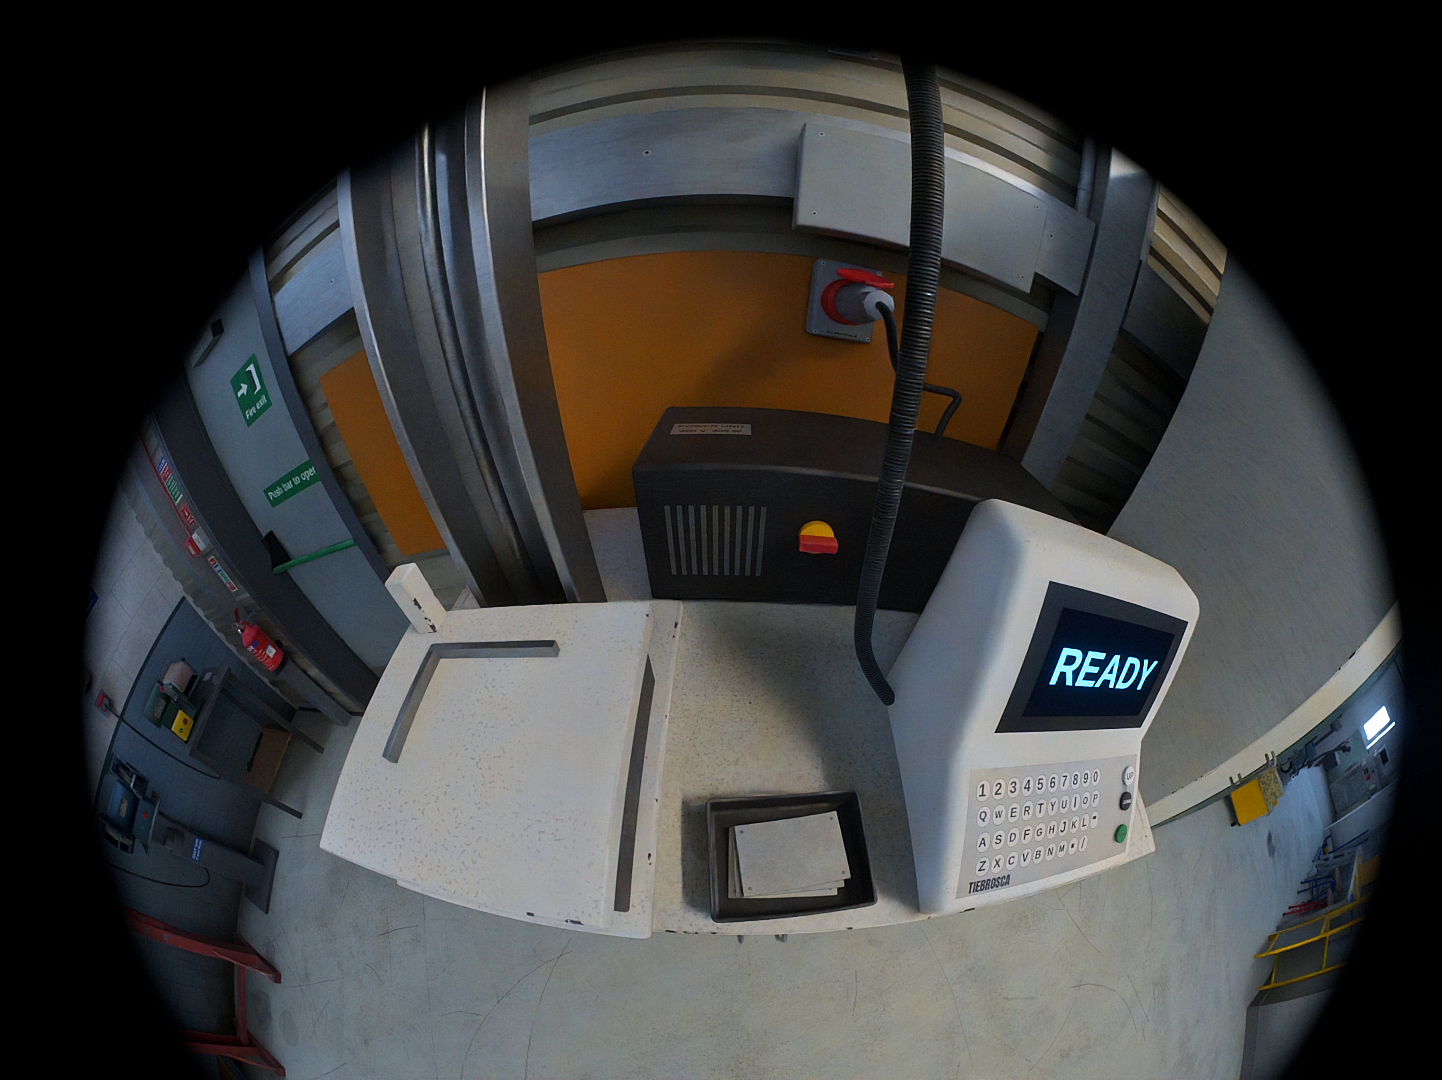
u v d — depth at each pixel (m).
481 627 0.279
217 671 0.669
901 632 0.459
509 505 0.252
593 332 0.405
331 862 1.039
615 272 0.324
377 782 0.198
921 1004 0.978
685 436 0.357
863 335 0.382
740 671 0.414
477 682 0.249
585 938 1.084
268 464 0.450
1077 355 0.304
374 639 1.220
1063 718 0.237
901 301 0.357
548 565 0.328
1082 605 0.188
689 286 0.357
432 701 0.238
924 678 0.298
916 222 0.072
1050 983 0.952
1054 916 1.108
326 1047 0.533
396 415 0.148
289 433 0.420
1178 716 0.370
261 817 1.031
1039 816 0.252
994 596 0.201
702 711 0.385
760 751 0.364
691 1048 0.902
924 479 0.330
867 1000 1.000
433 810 0.194
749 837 0.306
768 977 1.051
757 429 0.375
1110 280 0.165
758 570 0.421
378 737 0.217
